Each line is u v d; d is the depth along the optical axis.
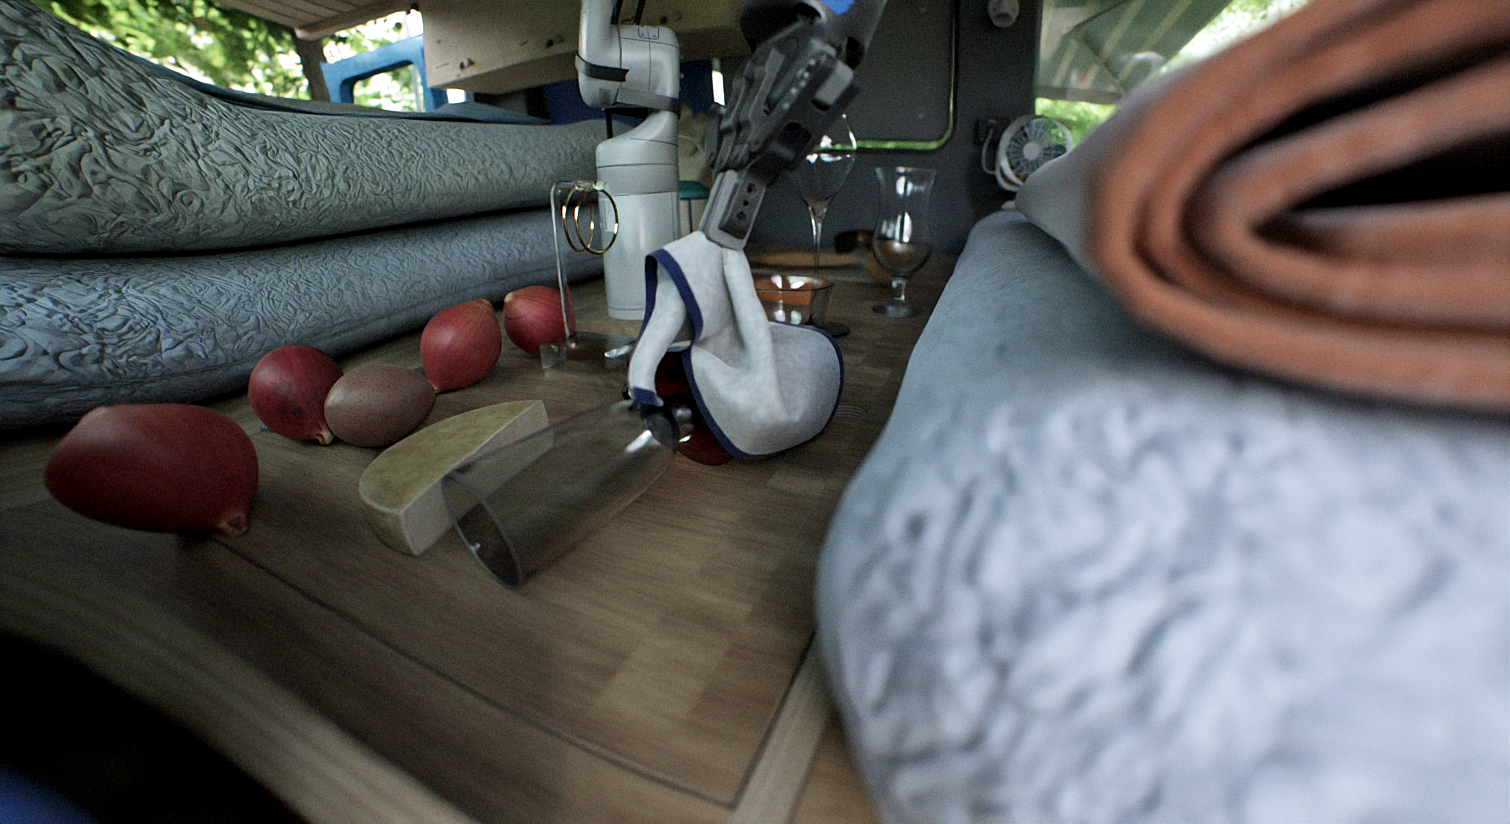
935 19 1.165
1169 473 0.080
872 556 0.110
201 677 0.095
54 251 0.361
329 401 0.309
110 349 0.343
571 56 1.201
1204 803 0.054
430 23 1.244
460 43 1.241
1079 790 0.062
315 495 0.284
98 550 0.230
